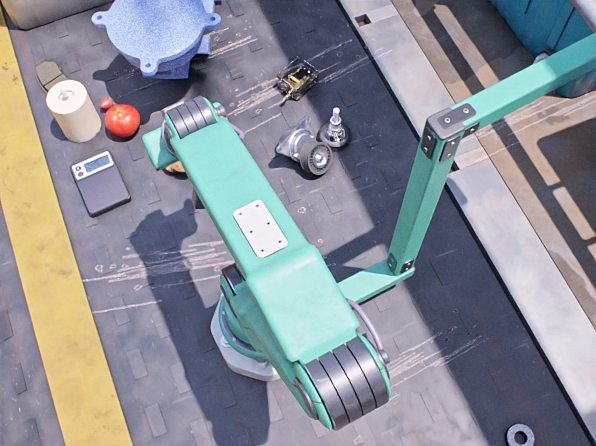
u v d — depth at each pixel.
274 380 1.117
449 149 0.747
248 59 1.398
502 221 1.234
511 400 1.101
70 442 1.082
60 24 1.447
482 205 1.248
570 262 1.198
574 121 1.319
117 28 1.211
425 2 1.450
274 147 1.308
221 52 1.407
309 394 0.604
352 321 0.628
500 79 1.363
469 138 1.308
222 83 1.374
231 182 0.711
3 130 1.332
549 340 1.141
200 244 1.227
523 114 1.328
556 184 1.263
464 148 1.299
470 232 1.261
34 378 1.133
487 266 1.199
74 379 1.125
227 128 0.753
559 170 1.275
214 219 0.700
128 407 1.110
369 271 1.102
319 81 1.371
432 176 0.797
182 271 1.207
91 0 1.442
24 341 1.160
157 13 1.222
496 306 1.168
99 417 1.098
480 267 1.198
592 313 1.158
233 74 1.381
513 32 1.412
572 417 1.088
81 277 1.207
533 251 1.208
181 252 1.223
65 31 1.439
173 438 1.088
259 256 0.656
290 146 1.239
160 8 1.226
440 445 1.075
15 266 1.218
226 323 1.058
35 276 1.202
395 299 1.177
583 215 1.235
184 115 0.766
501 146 1.299
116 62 1.402
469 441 1.076
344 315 0.630
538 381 1.113
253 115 1.339
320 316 0.630
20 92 1.369
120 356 1.146
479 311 1.165
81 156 1.311
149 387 1.123
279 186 1.274
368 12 1.442
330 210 1.250
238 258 0.662
